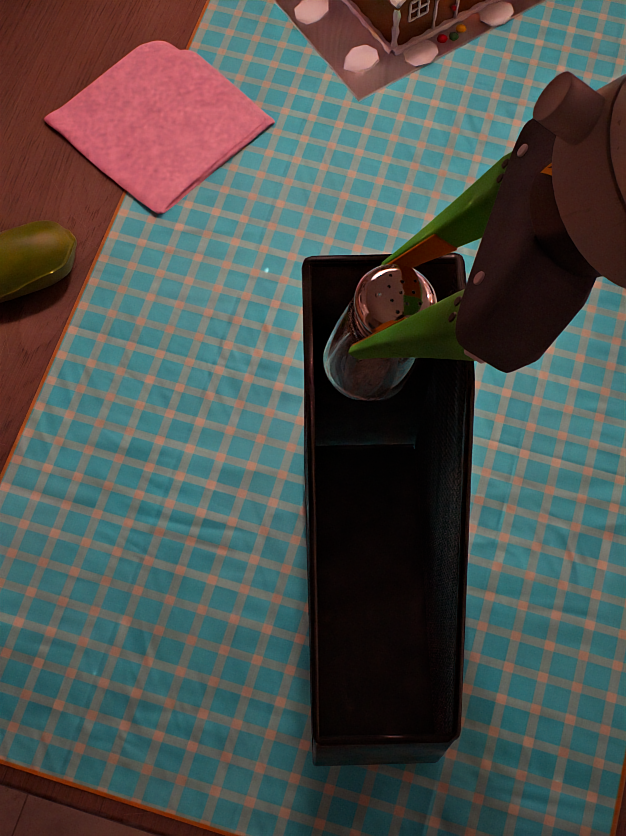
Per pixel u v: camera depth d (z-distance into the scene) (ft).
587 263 1.398
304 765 2.962
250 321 3.472
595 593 3.146
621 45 3.898
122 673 3.053
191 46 3.886
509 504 3.246
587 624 3.111
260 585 3.149
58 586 3.145
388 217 3.621
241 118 3.736
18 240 3.348
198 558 3.179
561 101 1.243
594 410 3.362
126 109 3.751
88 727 2.997
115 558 3.177
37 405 3.359
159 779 2.947
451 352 1.585
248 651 3.078
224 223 3.609
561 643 3.091
